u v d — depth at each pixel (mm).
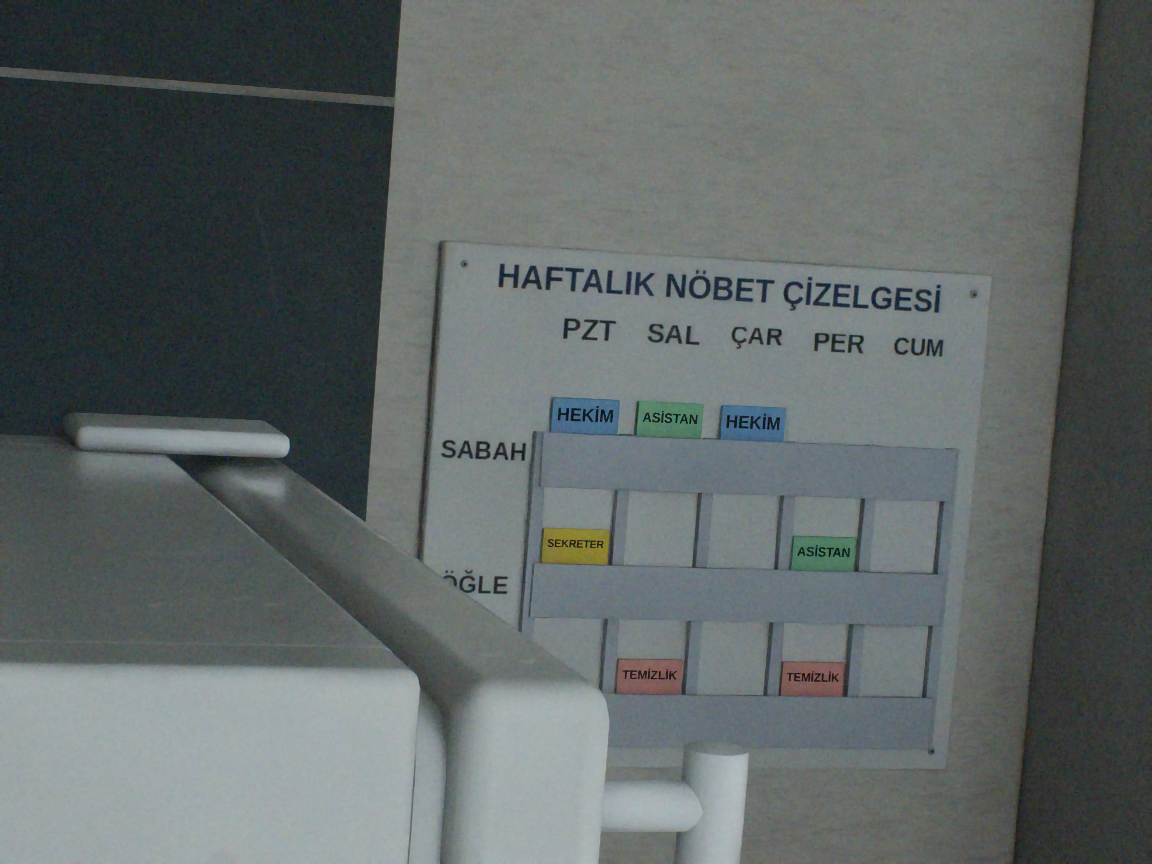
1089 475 2770
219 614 933
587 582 2689
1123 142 2731
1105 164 2765
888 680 2810
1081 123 2813
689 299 2697
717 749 942
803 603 2757
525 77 2640
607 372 2682
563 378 2670
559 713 879
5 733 828
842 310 2745
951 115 2771
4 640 864
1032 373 2833
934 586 2797
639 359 2690
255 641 892
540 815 881
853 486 2757
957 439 2799
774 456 2729
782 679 2769
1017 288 2816
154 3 2341
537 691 880
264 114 2380
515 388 2658
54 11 2318
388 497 2652
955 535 2812
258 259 2394
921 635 2815
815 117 2730
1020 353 2826
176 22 2348
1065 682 2801
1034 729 2861
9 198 2327
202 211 2375
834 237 2751
